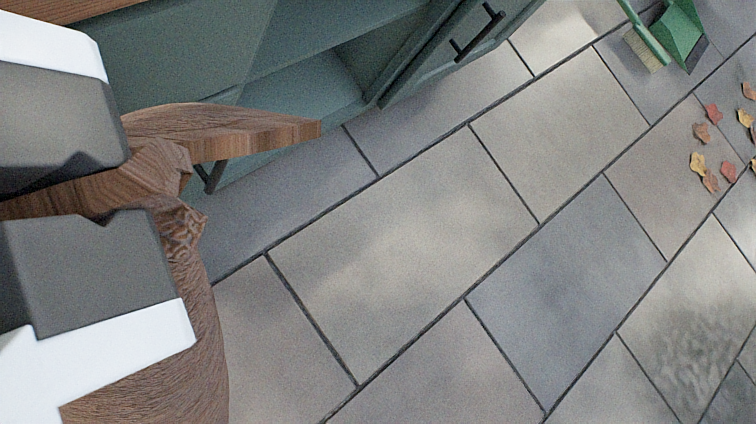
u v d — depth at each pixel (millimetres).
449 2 794
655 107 1651
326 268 1031
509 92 1400
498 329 1152
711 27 1956
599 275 1327
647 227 1459
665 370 1319
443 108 1286
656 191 1524
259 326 944
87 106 51
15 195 53
